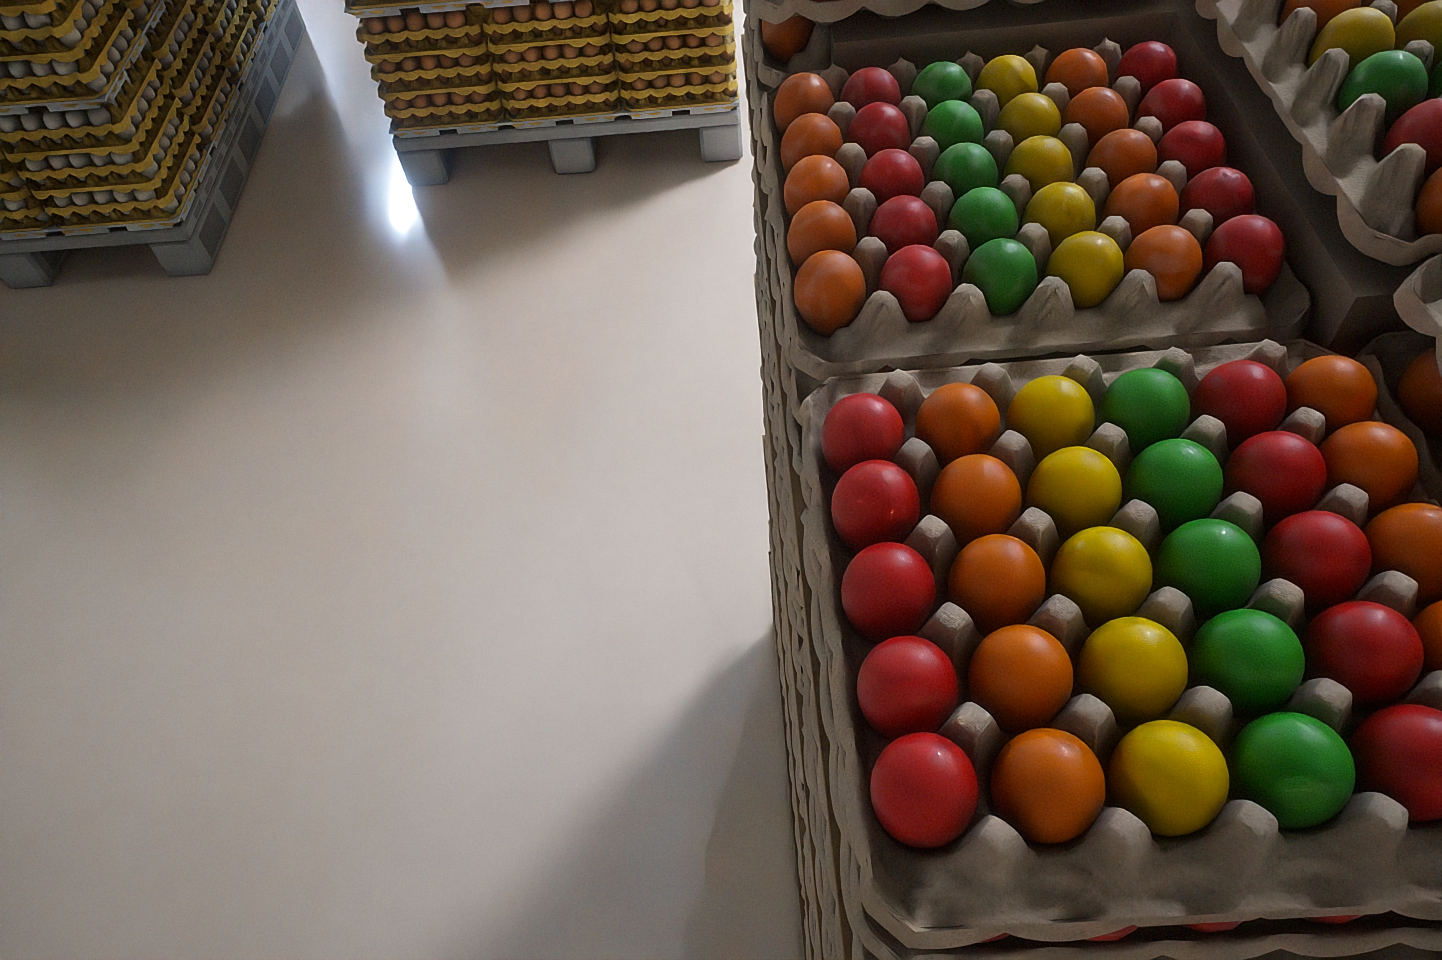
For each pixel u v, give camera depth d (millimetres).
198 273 2567
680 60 2529
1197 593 454
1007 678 422
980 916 391
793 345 587
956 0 722
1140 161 631
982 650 436
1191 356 530
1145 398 507
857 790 423
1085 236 580
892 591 449
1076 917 391
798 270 596
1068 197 603
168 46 2471
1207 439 499
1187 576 454
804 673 756
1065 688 424
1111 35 745
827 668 566
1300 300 581
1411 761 391
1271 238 573
